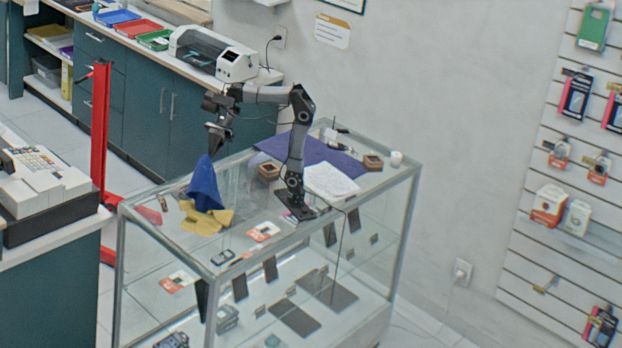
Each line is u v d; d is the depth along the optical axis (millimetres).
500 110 2946
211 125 2469
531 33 2799
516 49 2855
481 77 2988
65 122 4995
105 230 3846
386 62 3338
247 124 3760
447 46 3085
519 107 2882
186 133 3929
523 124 2880
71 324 2552
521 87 2863
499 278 3066
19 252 2310
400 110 3320
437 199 3241
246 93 2455
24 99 5301
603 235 2691
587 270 2757
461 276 3162
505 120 2936
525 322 3006
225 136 2478
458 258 3197
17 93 5291
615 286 2687
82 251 2482
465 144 3092
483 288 3132
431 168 3240
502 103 2935
